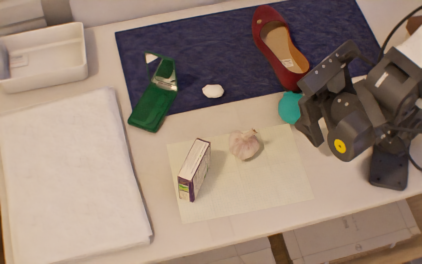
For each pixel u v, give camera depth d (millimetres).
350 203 1012
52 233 957
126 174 1028
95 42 1240
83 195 1002
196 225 987
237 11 1291
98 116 1104
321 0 1317
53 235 955
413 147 1082
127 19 1300
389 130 908
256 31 1214
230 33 1250
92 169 1034
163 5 1296
